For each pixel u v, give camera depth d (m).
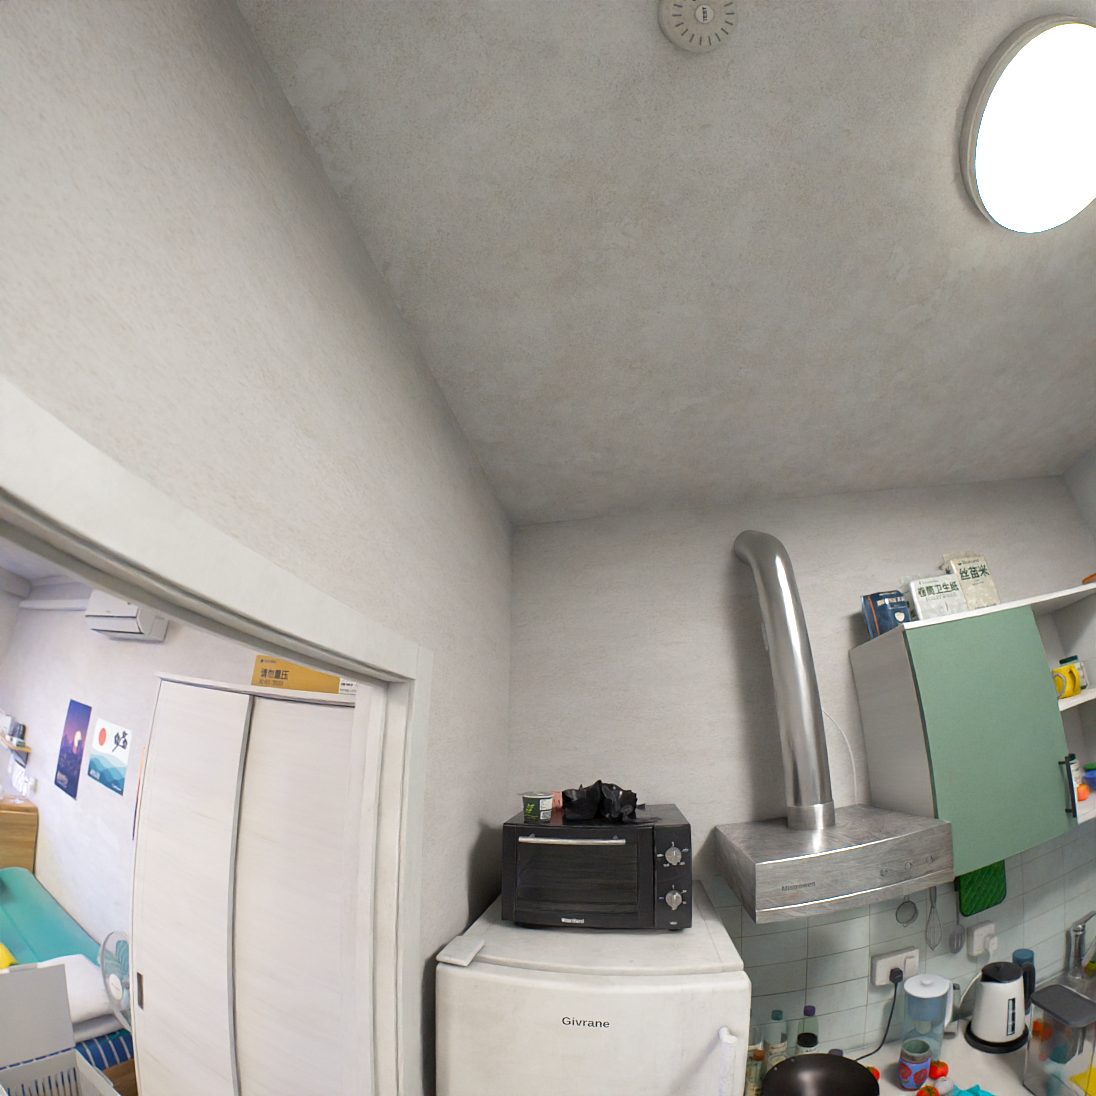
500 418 1.072
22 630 2.438
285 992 0.566
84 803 1.465
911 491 1.235
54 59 0.106
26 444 0.170
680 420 1.053
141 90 0.193
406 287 0.727
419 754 0.671
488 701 1.104
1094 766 0.561
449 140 0.484
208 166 0.298
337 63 0.360
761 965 0.745
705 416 1.033
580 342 0.849
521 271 0.701
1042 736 0.553
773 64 0.334
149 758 0.892
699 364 0.880
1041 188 0.285
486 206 0.587
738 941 0.799
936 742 0.663
